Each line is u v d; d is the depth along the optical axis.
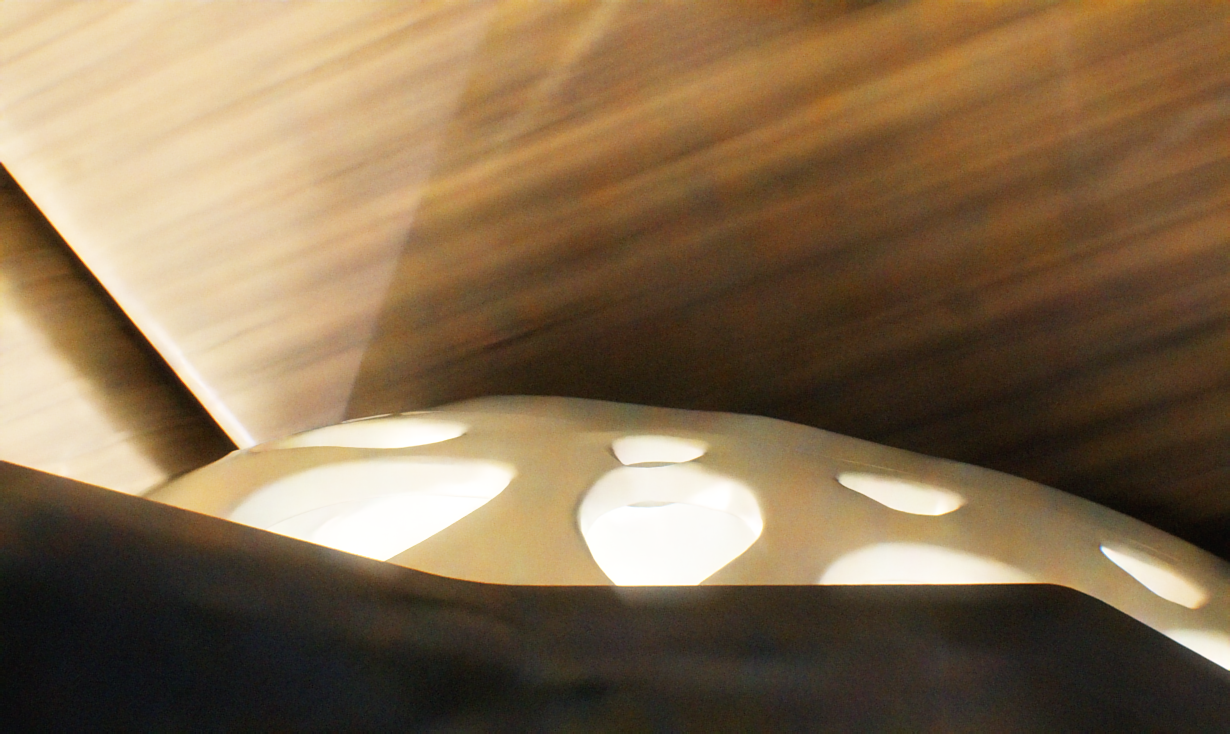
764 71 0.119
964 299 0.124
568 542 0.114
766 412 0.131
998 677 0.094
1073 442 0.128
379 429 0.125
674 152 0.123
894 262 0.124
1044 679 0.095
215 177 0.129
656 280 0.127
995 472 0.124
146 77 0.126
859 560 0.114
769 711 0.083
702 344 0.129
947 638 0.093
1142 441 0.127
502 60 0.121
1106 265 0.121
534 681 0.074
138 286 0.134
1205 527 0.129
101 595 0.058
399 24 0.121
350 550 0.135
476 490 0.121
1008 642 0.096
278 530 0.134
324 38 0.123
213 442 0.143
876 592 0.093
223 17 0.123
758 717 0.083
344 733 0.069
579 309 0.129
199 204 0.130
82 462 0.143
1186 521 0.129
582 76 0.121
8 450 0.143
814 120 0.120
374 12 0.121
